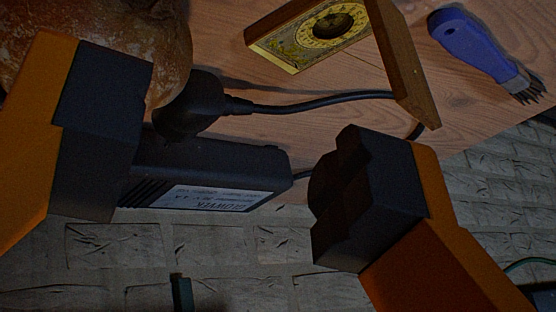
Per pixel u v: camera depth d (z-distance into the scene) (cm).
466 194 103.4
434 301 7.3
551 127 154.2
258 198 48.1
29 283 45.9
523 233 112.3
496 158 119.6
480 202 105.8
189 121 33.4
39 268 46.8
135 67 6.7
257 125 44.2
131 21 24.0
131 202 42.7
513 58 42.2
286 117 43.9
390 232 7.5
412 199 7.3
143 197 42.2
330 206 8.1
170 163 39.7
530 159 133.4
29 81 5.8
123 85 6.4
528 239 112.8
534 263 109.5
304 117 44.6
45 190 6.2
